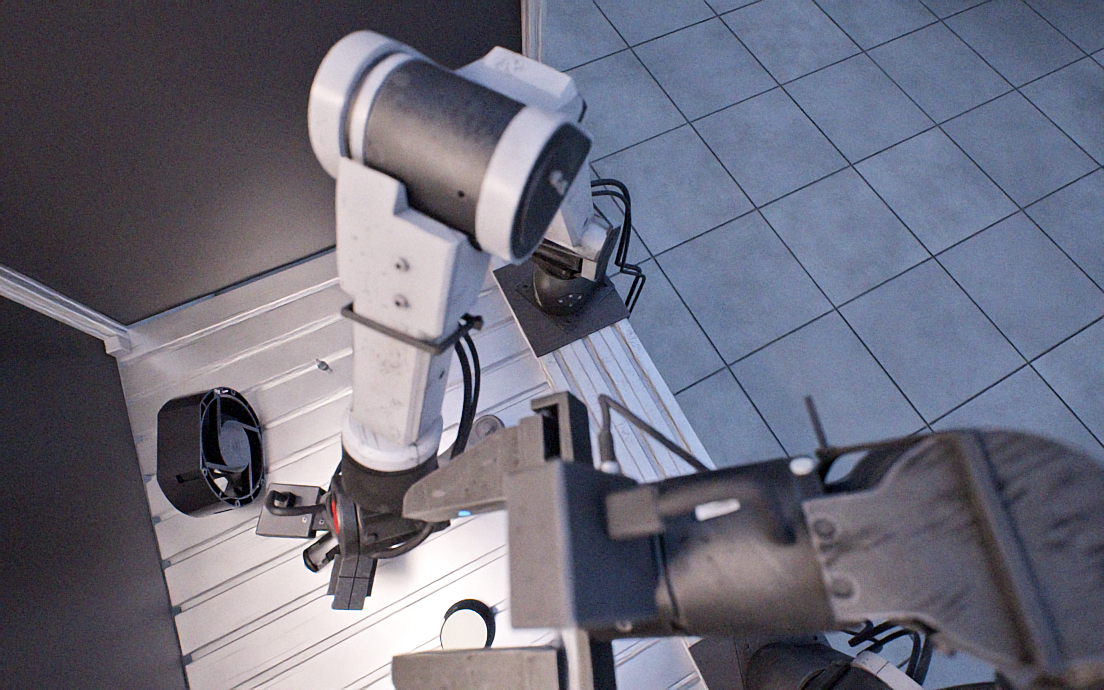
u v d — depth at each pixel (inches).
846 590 5.29
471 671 7.59
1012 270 66.58
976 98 77.59
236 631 20.09
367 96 7.05
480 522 21.46
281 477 21.80
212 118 17.29
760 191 69.63
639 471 20.96
